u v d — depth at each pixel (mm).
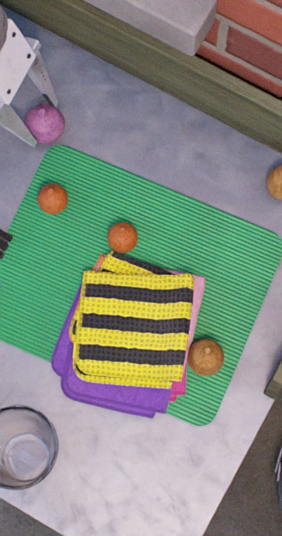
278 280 1353
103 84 1422
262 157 1396
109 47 1390
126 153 1397
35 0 1383
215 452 1297
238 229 1367
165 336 1289
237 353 1326
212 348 1273
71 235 1365
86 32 1387
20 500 1282
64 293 1345
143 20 1226
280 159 1395
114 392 1297
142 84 1422
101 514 1278
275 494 2130
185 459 1295
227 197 1382
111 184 1383
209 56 1336
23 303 1342
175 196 1379
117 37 1352
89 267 1354
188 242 1363
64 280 1349
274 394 1282
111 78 1424
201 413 1306
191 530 1273
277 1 1143
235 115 1371
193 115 1411
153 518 1277
